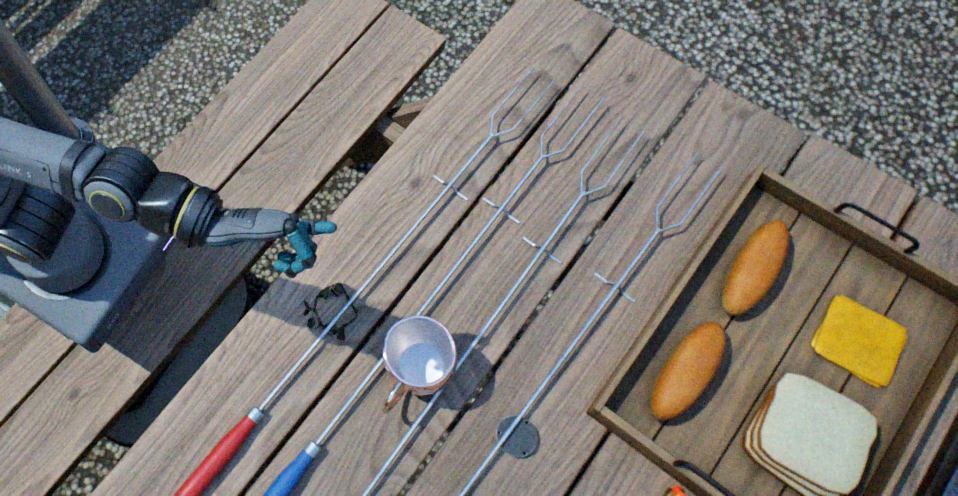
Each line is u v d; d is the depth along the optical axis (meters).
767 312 1.071
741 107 1.209
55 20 2.334
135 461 1.074
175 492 1.053
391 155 1.230
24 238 1.105
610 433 1.045
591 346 1.081
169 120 2.154
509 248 1.151
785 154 1.170
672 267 1.116
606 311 1.099
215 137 1.622
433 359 1.090
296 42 1.701
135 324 1.472
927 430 1.000
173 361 1.630
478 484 1.022
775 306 1.073
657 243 1.133
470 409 1.062
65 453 1.386
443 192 1.174
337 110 1.621
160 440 1.083
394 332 1.064
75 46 2.288
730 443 1.010
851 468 0.949
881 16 2.083
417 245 1.165
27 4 2.369
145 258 1.294
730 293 1.052
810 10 2.111
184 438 1.081
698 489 0.969
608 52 1.271
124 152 0.849
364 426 1.066
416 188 1.203
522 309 1.112
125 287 1.277
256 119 1.630
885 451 0.987
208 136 1.624
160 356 1.442
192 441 1.078
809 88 2.017
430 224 1.177
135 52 2.259
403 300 1.133
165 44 2.261
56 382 1.440
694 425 1.020
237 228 0.822
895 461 0.956
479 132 1.233
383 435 1.059
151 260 1.311
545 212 1.168
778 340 1.054
